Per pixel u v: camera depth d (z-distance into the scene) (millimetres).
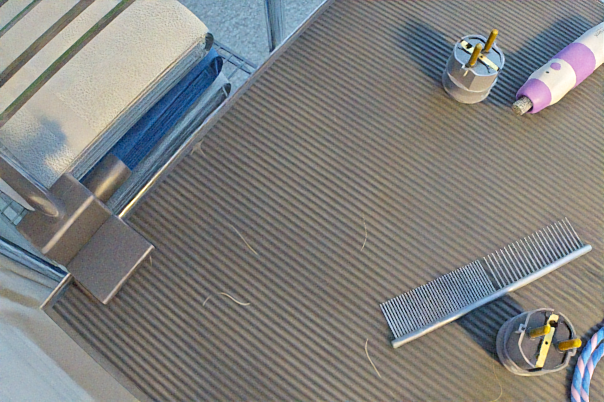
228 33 1484
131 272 381
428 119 438
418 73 455
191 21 577
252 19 1504
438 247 396
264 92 447
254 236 399
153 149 647
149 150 627
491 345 368
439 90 449
